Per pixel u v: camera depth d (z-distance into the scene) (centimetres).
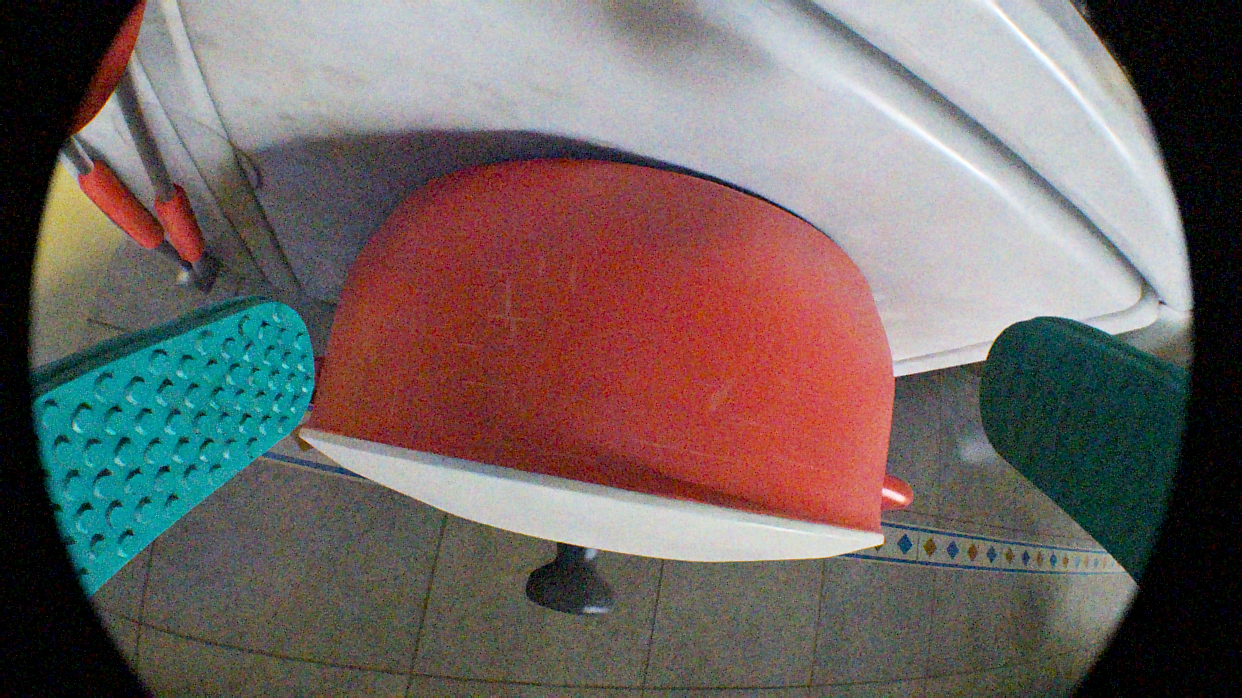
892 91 10.5
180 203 18.8
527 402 11.3
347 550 36.0
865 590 54.5
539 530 14.2
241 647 31.7
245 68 12.6
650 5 9.4
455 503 13.4
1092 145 10.1
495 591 39.6
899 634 55.3
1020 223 13.2
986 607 62.7
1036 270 15.1
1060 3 9.0
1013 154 12.2
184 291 34.9
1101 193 11.4
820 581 52.2
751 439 11.7
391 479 13.3
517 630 39.6
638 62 10.8
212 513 32.9
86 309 32.4
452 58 11.5
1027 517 70.3
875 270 17.3
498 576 39.9
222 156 17.3
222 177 18.8
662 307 11.8
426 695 35.9
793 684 48.4
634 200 12.9
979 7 8.0
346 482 37.0
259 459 34.9
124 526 5.2
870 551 55.8
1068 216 13.2
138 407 5.5
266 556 33.7
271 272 29.7
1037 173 12.7
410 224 14.4
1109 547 5.4
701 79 10.9
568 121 13.0
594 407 11.2
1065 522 75.1
